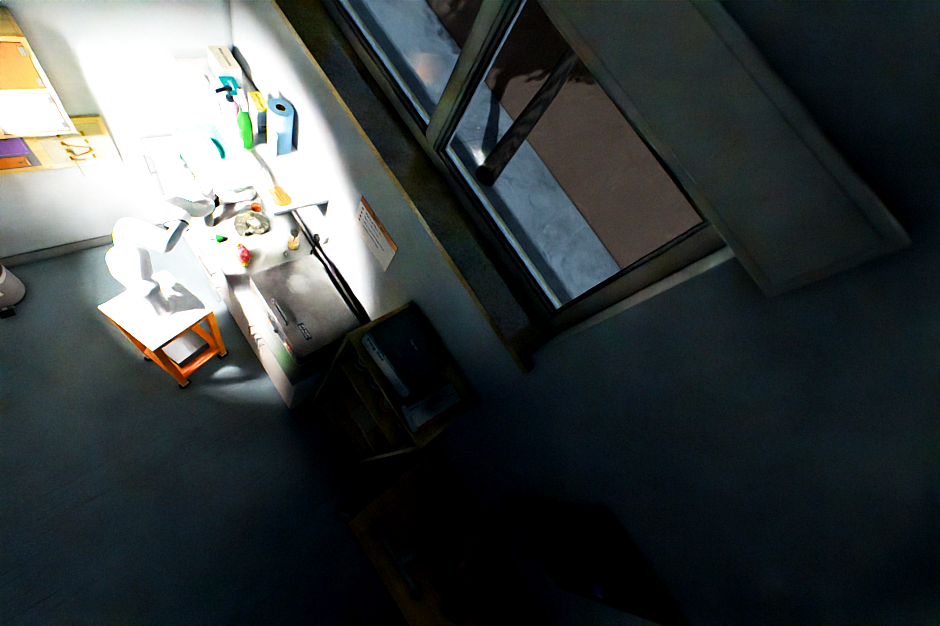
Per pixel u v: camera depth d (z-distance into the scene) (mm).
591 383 1084
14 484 1837
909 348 574
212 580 2035
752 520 897
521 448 1517
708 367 814
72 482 1933
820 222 551
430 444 2249
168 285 1792
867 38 479
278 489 2343
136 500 2019
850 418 667
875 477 678
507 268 1362
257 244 2032
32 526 1811
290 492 2367
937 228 504
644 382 951
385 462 2717
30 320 2107
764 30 541
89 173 1975
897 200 519
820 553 812
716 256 794
